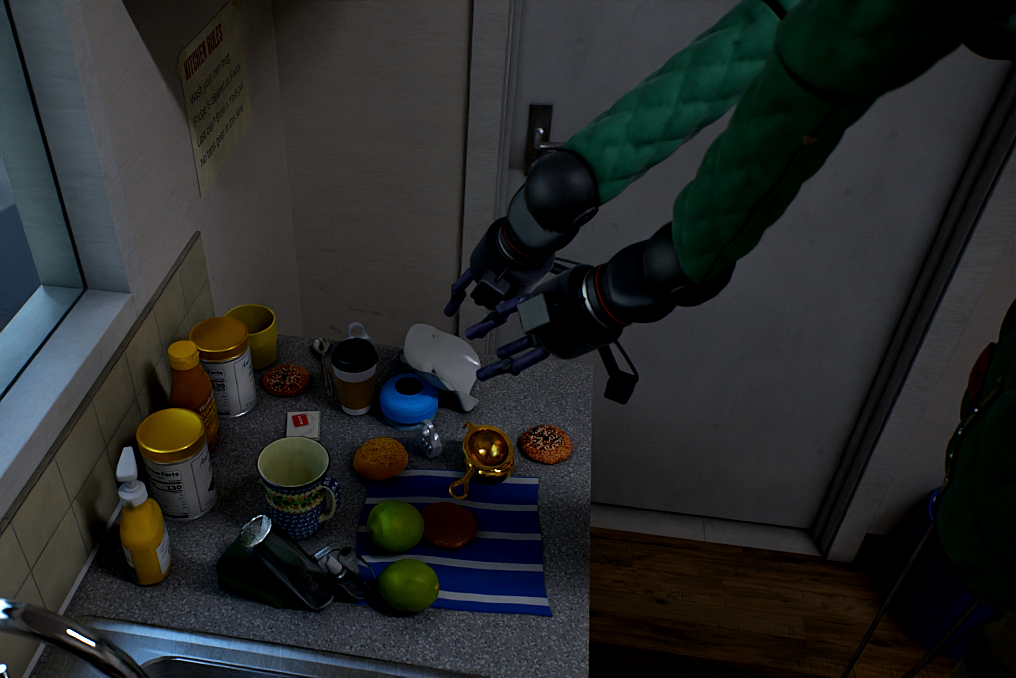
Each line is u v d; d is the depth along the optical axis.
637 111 0.872
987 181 1.636
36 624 0.659
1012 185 1.613
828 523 2.248
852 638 2.091
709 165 0.704
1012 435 0.844
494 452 1.263
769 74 0.616
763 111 0.632
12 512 0.975
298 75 1.751
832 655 2.060
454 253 1.929
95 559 1.161
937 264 1.790
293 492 1.093
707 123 0.876
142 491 1.065
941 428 1.968
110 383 1.165
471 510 1.198
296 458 1.166
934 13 0.526
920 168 1.711
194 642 1.058
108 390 1.161
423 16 1.635
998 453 0.858
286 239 1.926
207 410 1.257
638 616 2.153
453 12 1.621
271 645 1.049
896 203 1.760
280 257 1.895
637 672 2.041
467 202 1.834
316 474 1.167
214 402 1.280
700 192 0.716
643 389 2.153
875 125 1.678
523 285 1.011
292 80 1.759
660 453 2.266
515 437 1.305
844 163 1.731
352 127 1.795
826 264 1.866
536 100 1.769
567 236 0.940
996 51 0.849
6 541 0.967
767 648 2.078
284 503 1.112
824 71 0.577
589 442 1.293
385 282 2.010
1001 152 1.602
